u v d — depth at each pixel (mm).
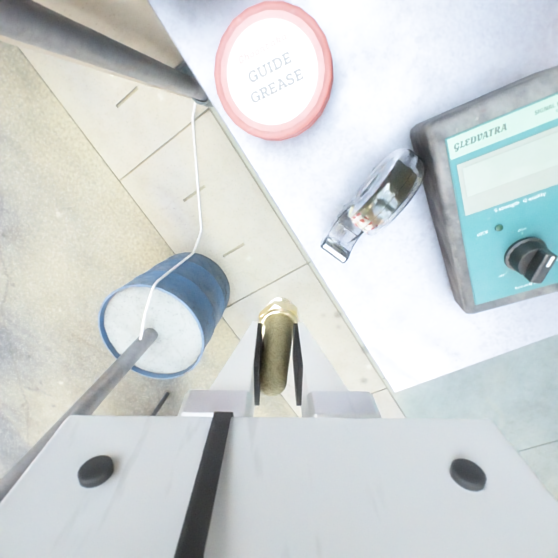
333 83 272
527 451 1347
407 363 367
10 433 1767
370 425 75
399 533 54
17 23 248
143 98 1022
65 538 53
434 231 307
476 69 256
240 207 1114
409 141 281
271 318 157
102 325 974
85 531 54
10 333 1484
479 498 60
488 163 227
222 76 249
